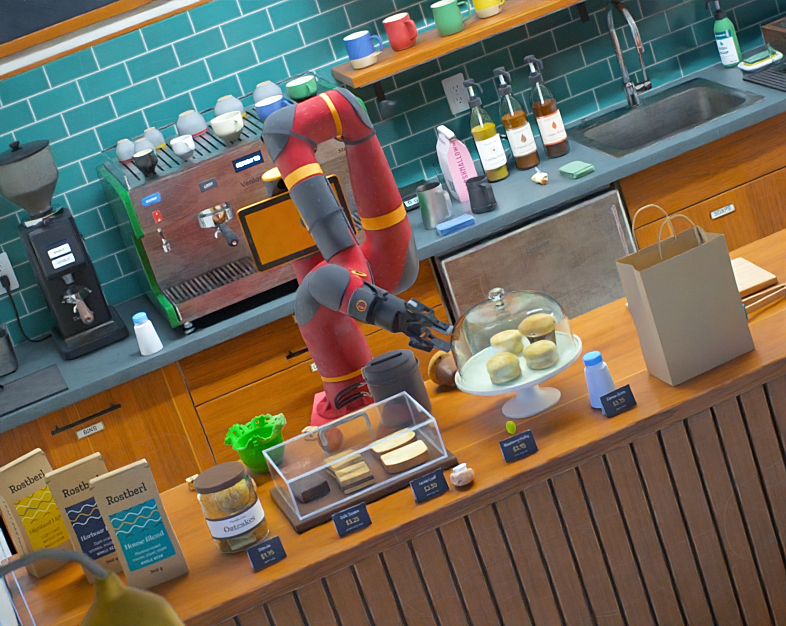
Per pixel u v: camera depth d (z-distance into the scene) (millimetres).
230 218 5664
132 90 6003
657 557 4255
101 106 5987
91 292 5859
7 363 5813
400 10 6182
